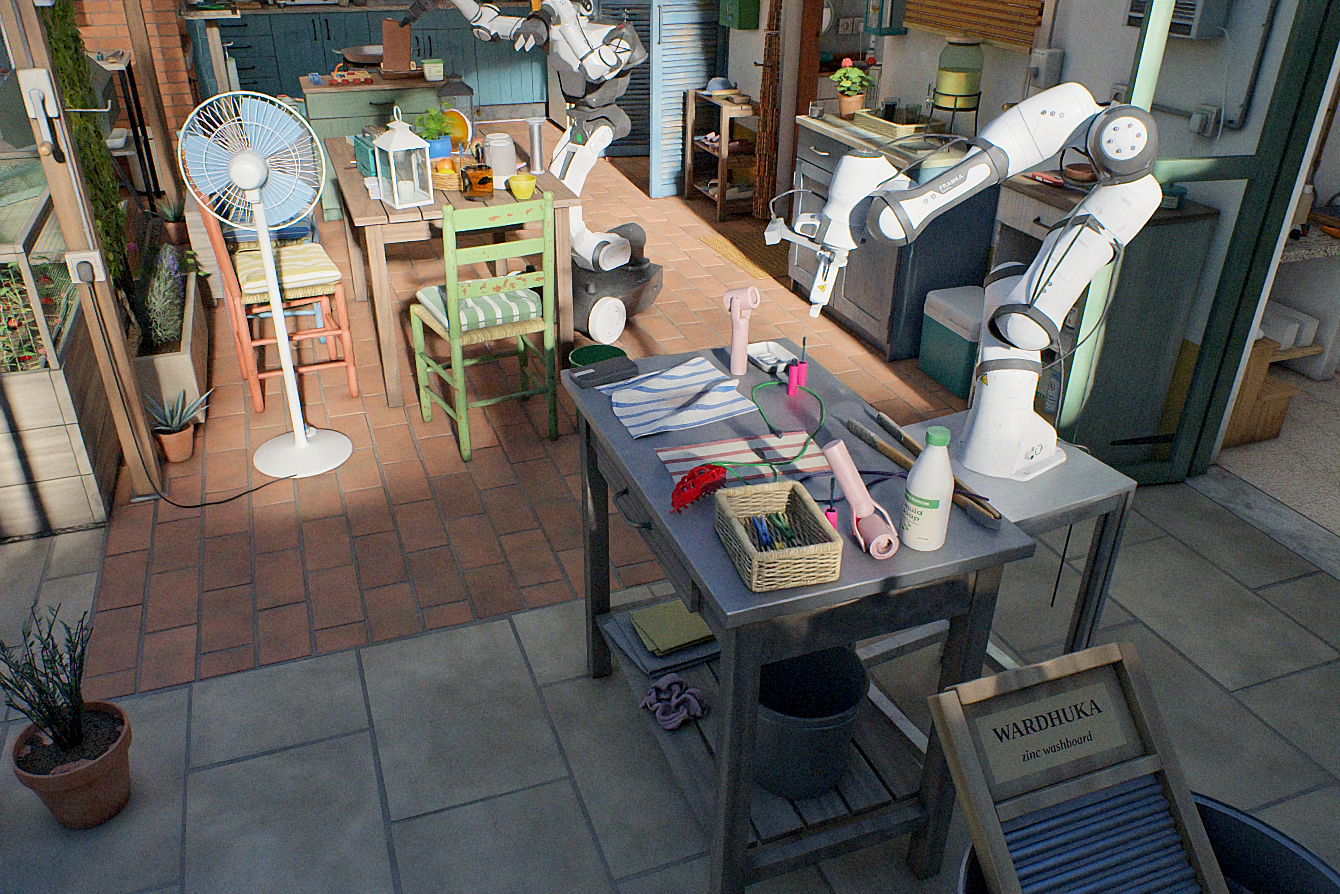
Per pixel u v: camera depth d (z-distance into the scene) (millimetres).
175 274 3874
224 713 2448
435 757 2332
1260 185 2941
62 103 2741
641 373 2211
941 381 4080
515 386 4041
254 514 3212
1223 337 3173
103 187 3703
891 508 1743
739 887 1853
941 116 4358
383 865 2077
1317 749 2380
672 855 2104
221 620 2754
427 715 2448
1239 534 3167
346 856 2095
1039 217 3341
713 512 1726
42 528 3106
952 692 1256
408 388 4017
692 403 2079
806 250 4769
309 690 2521
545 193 3181
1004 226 3563
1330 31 2793
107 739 2138
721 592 1532
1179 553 3074
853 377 4144
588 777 2285
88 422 3141
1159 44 2684
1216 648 2691
